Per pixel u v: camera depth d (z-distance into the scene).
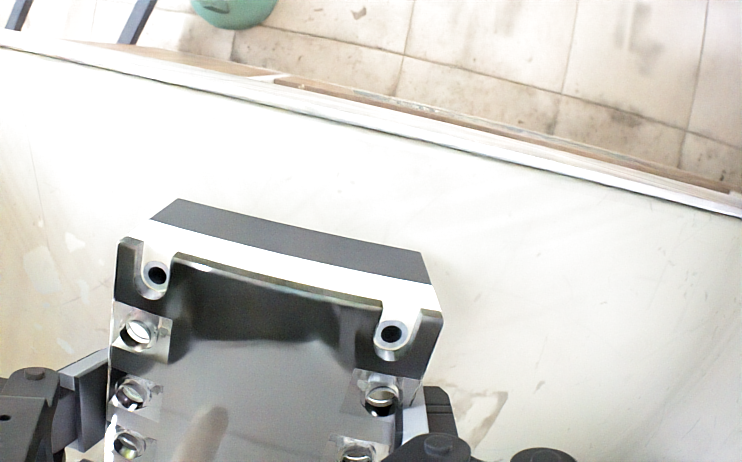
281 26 1.059
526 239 0.105
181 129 0.127
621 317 0.097
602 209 0.098
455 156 0.109
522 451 0.055
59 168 0.140
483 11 0.932
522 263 0.105
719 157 0.775
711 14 0.755
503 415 0.109
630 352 0.097
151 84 0.129
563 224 0.101
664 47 0.807
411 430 0.071
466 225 0.109
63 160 0.139
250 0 0.903
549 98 0.906
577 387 0.102
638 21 0.823
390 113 0.137
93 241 0.139
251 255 0.097
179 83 0.125
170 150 0.129
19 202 0.146
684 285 0.091
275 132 0.120
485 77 0.945
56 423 0.088
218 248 0.098
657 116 0.827
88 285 0.141
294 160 0.120
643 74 0.831
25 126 0.142
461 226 0.109
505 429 0.109
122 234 0.136
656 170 0.555
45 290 0.147
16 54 0.141
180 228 0.106
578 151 0.594
